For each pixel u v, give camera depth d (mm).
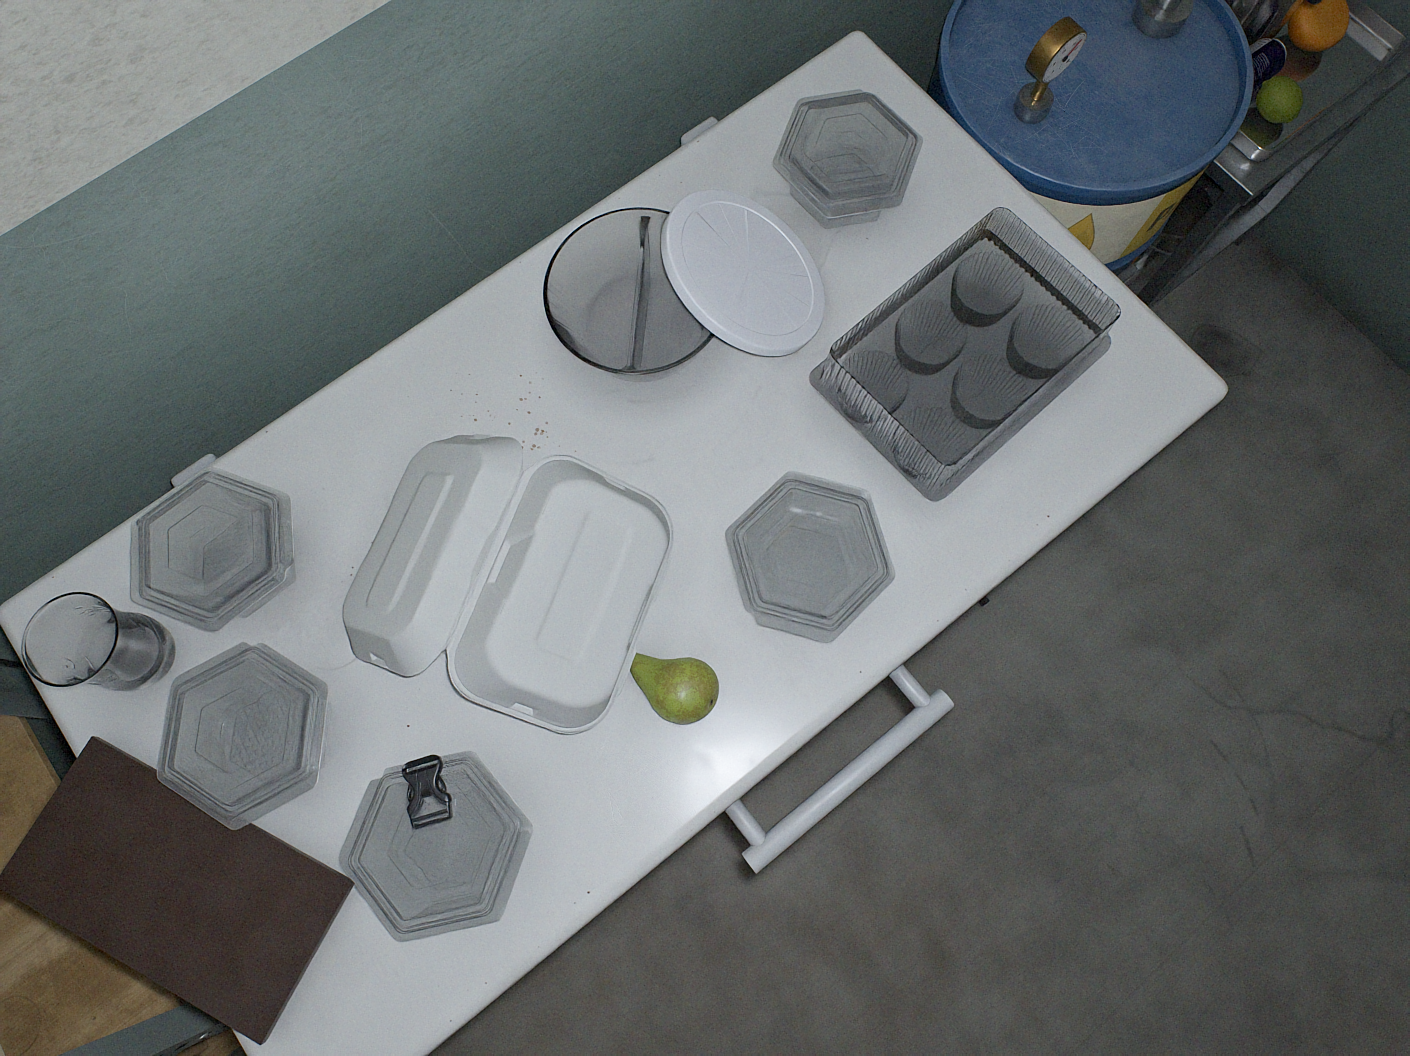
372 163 879
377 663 798
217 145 758
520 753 823
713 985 1553
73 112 664
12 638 861
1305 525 1756
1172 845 1603
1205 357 1855
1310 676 1679
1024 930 1569
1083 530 1760
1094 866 1595
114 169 717
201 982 759
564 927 784
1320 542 1747
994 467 891
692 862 1607
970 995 1543
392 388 923
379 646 779
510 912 787
